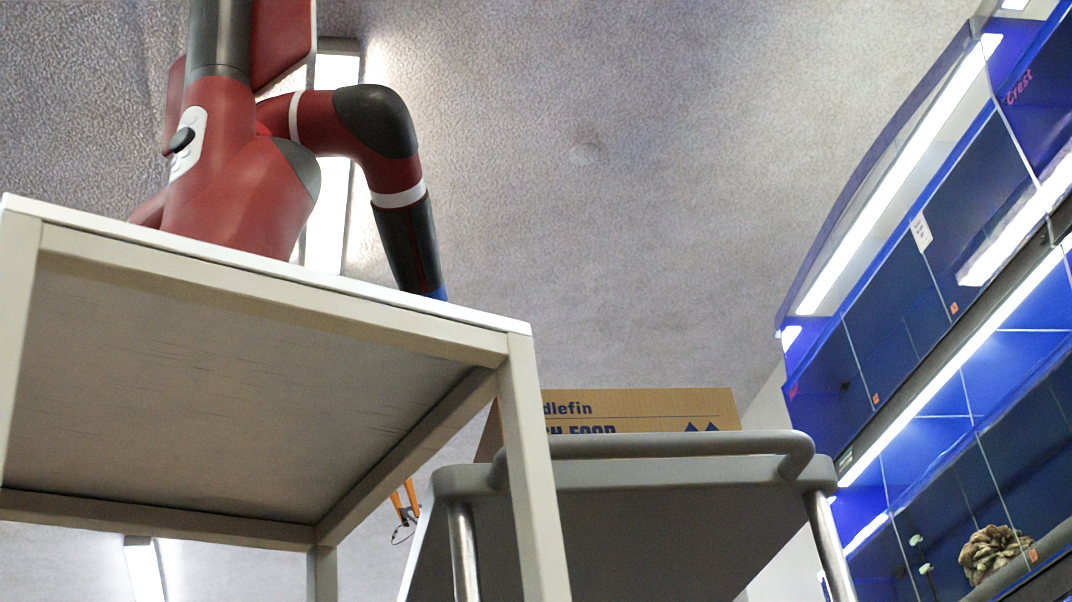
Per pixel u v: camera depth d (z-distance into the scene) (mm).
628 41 3339
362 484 1188
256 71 1278
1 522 5356
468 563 1143
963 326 2466
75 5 2970
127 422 1036
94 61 3134
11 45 3050
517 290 4332
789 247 4337
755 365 5072
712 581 1495
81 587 6113
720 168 3886
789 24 3370
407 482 1720
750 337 4861
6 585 5960
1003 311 2464
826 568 1235
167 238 843
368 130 1621
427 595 1396
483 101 3465
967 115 3729
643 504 1252
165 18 3044
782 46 3441
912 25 3441
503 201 3877
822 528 1255
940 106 2776
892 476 3185
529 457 925
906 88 3674
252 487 1177
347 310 905
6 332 730
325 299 898
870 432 2838
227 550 5968
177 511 1190
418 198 1716
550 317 4520
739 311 4674
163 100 3287
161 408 1024
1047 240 2195
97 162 3460
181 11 3031
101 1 2971
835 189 4072
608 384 5036
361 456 1153
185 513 1193
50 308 879
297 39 1254
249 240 1093
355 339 973
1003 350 2647
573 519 1261
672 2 3237
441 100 3438
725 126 3710
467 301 4348
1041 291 2445
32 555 5700
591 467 1219
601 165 3789
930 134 2860
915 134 2854
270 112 1628
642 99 3552
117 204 3629
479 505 1196
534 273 4254
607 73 3437
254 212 1115
